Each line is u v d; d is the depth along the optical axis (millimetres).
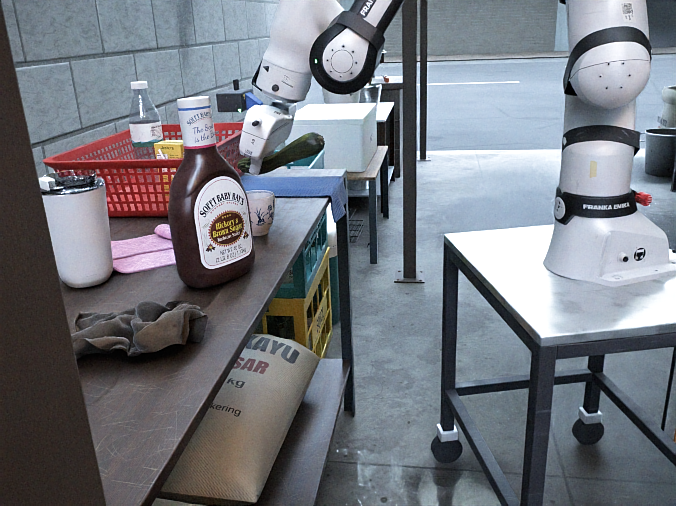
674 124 4077
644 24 901
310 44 1010
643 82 876
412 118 2290
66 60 1976
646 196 1022
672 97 4050
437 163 4494
